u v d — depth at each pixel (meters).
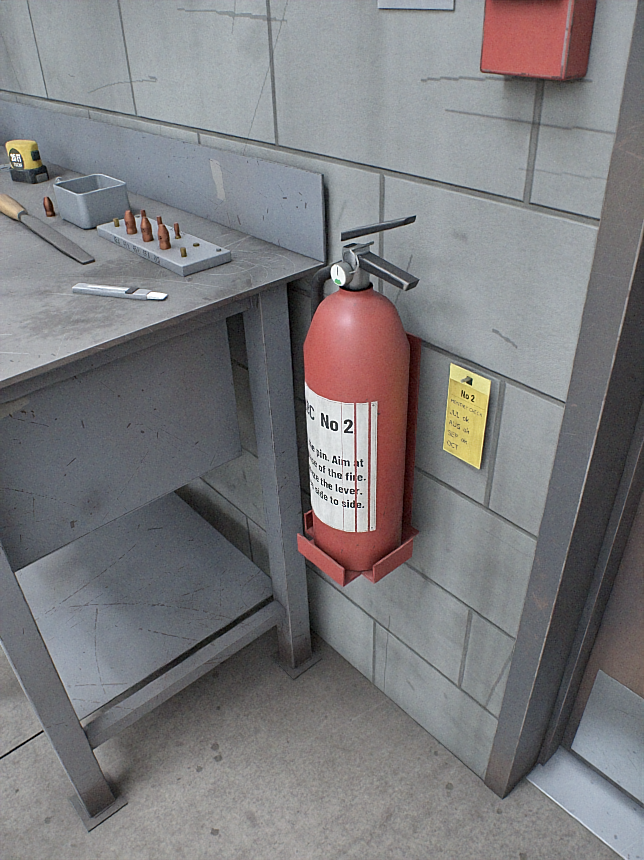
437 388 0.885
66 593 1.349
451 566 1.018
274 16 0.830
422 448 0.958
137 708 1.137
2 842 1.134
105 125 1.254
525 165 0.658
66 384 0.850
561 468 0.775
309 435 0.889
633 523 0.920
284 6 0.811
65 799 1.198
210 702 1.360
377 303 0.783
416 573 1.098
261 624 1.279
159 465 1.008
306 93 0.845
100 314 0.819
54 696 0.982
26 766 1.251
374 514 0.909
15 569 0.911
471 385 0.836
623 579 0.972
